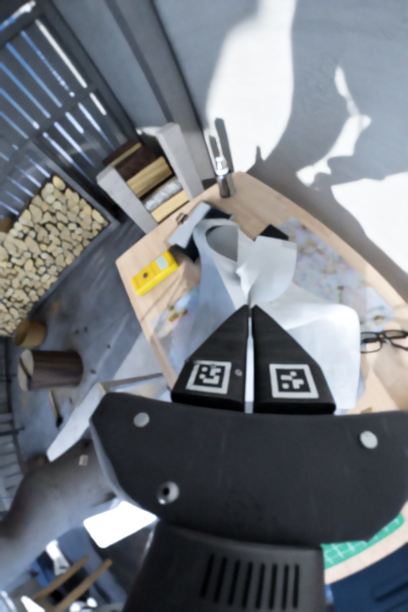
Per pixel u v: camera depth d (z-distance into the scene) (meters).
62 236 1.588
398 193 0.206
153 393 1.171
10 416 1.641
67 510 0.196
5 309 1.674
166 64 0.338
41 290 1.860
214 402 0.066
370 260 0.367
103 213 1.687
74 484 0.249
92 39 0.443
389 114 0.130
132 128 1.402
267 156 0.447
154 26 0.219
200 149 0.674
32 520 0.136
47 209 1.321
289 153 0.372
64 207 1.386
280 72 0.205
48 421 1.415
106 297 1.613
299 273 0.321
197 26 0.194
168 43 0.287
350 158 0.247
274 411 0.061
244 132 0.440
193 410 0.057
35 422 1.480
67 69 0.698
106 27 0.311
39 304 2.009
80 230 1.639
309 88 0.196
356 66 0.109
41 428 1.423
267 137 0.387
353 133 0.204
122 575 0.640
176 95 0.443
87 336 1.547
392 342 0.209
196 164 0.729
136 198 0.476
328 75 0.152
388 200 0.233
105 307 1.576
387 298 0.253
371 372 0.230
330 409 0.054
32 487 0.189
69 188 1.300
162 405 0.060
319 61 0.140
